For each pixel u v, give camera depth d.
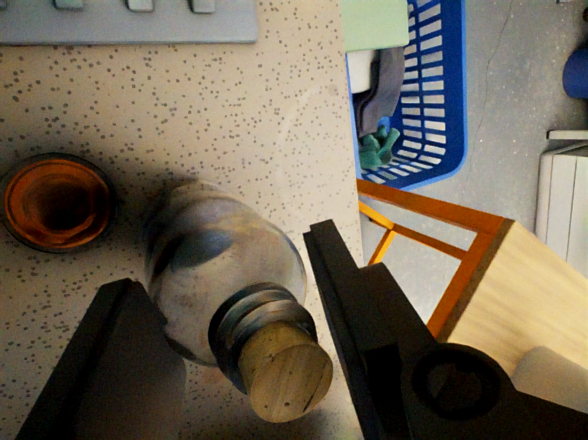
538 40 1.457
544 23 1.448
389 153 1.232
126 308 0.073
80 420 0.052
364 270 0.076
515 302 0.509
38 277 0.134
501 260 0.475
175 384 0.085
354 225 0.185
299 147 0.163
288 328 0.067
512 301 0.505
